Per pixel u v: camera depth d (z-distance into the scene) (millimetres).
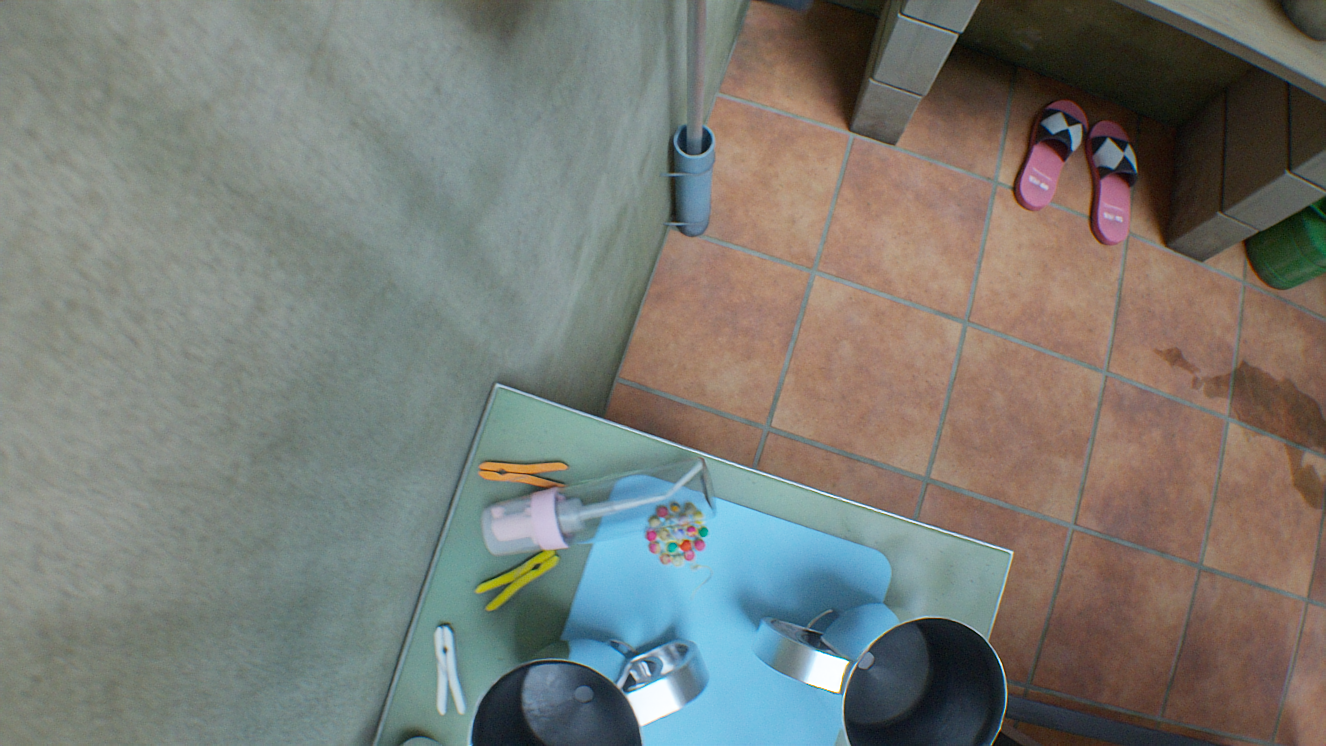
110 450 227
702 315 1370
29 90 156
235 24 224
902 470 1303
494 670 578
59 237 182
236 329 283
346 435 409
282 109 266
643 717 428
